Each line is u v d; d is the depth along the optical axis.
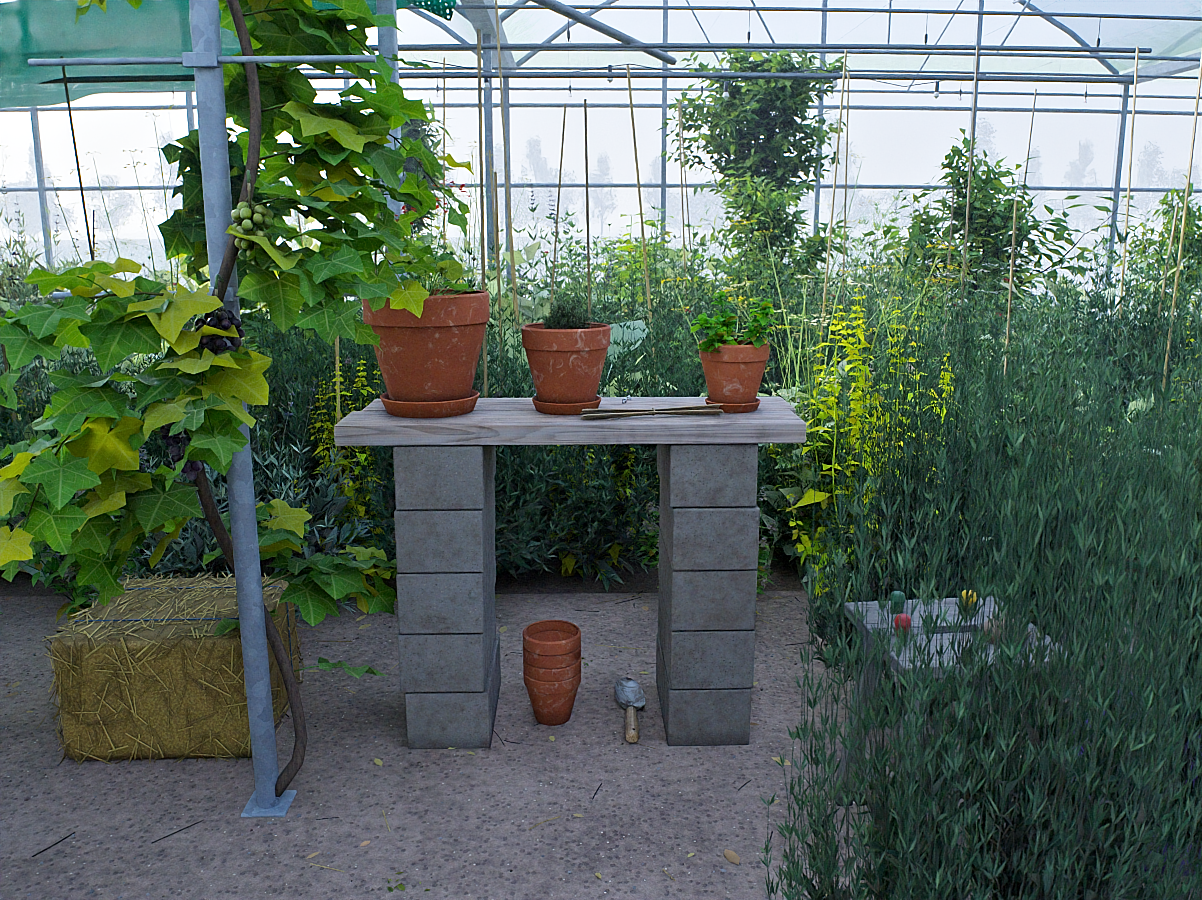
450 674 2.136
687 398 2.330
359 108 1.790
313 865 1.766
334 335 1.525
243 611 1.841
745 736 2.188
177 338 1.524
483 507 2.055
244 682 2.075
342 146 1.815
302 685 2.481
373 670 2.018
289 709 2.355
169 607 2.205
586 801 1.976
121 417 1.529
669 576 2.153
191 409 1.470
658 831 1.875
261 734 1.897
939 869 0.945
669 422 2.034
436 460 2.028
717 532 2.079
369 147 1.777
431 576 2.084
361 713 2.338
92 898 1.666
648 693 2.444
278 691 2.268
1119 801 0.905
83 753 2.090
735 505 2.072
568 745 2.194
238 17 1.683
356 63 1.728
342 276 1.642
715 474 2.056
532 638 2.313
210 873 1.739
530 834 1.865
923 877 1.043
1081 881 0.973
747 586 2.110
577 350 2.058
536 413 2.137
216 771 2.076
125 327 1.527
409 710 2.154
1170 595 1.267
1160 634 0.896
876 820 1.034
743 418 2.078
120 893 1.681
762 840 1.844
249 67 1.681
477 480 2.040
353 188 1.664
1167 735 0.943
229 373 1.580
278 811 1.923
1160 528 0.905
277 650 1.947
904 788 0.969
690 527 2.075
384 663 2.612
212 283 1.710
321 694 2.433
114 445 1.585
